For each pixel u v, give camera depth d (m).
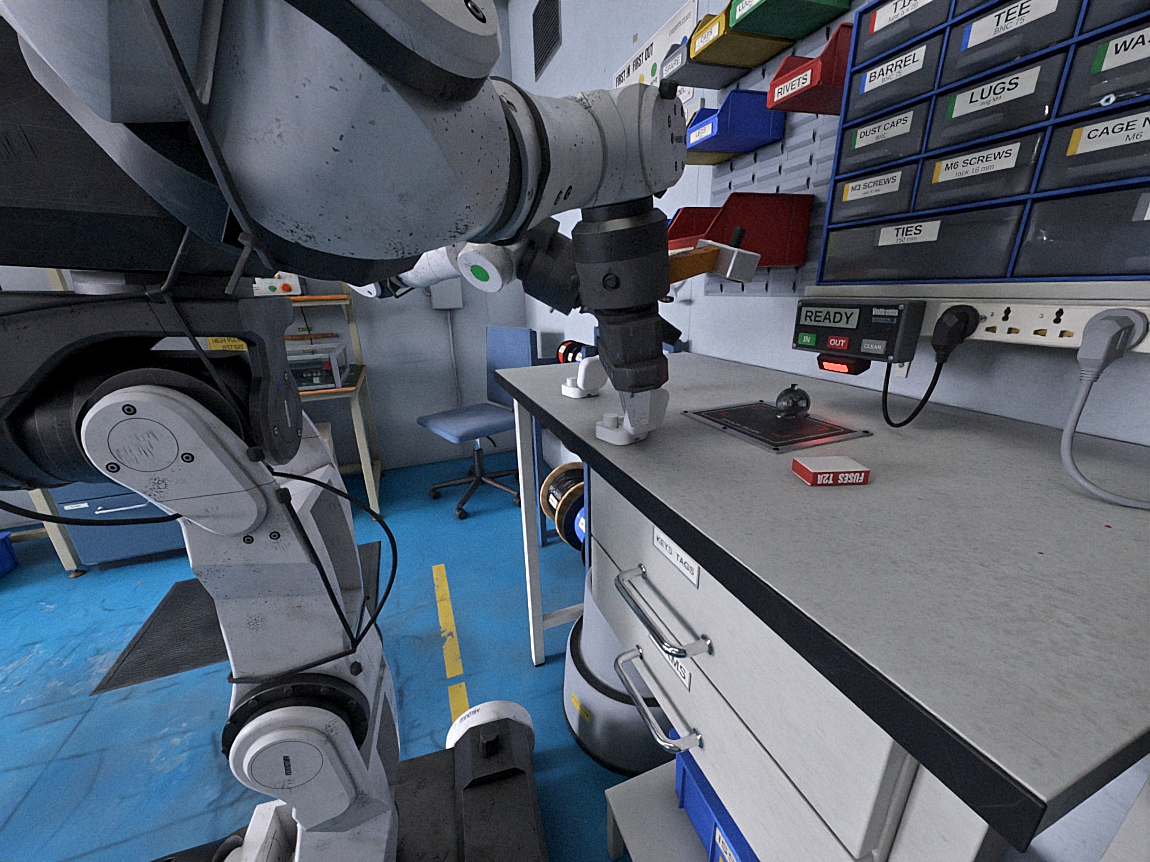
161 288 0.320
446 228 0.193
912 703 0.199
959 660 0.219
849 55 0.565
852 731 0.248
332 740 0.459
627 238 0.364
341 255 0.195
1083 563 0.288
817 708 0.269
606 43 1.447
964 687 0.205
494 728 0.871
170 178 0.156
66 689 1.287
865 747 0.241
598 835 0.904
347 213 0.176
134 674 1.326
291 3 0.117
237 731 0.454
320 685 0.463
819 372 0.871
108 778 1.043
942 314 0.477
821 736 0.269
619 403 0.715
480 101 0.174
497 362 2.379
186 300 0.333
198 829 0.937
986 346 0.615
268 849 0.638
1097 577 0.275
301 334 2.429
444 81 0.143
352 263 0.202
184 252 0.302
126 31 0.125
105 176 0.271
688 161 0.998
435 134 0.154
